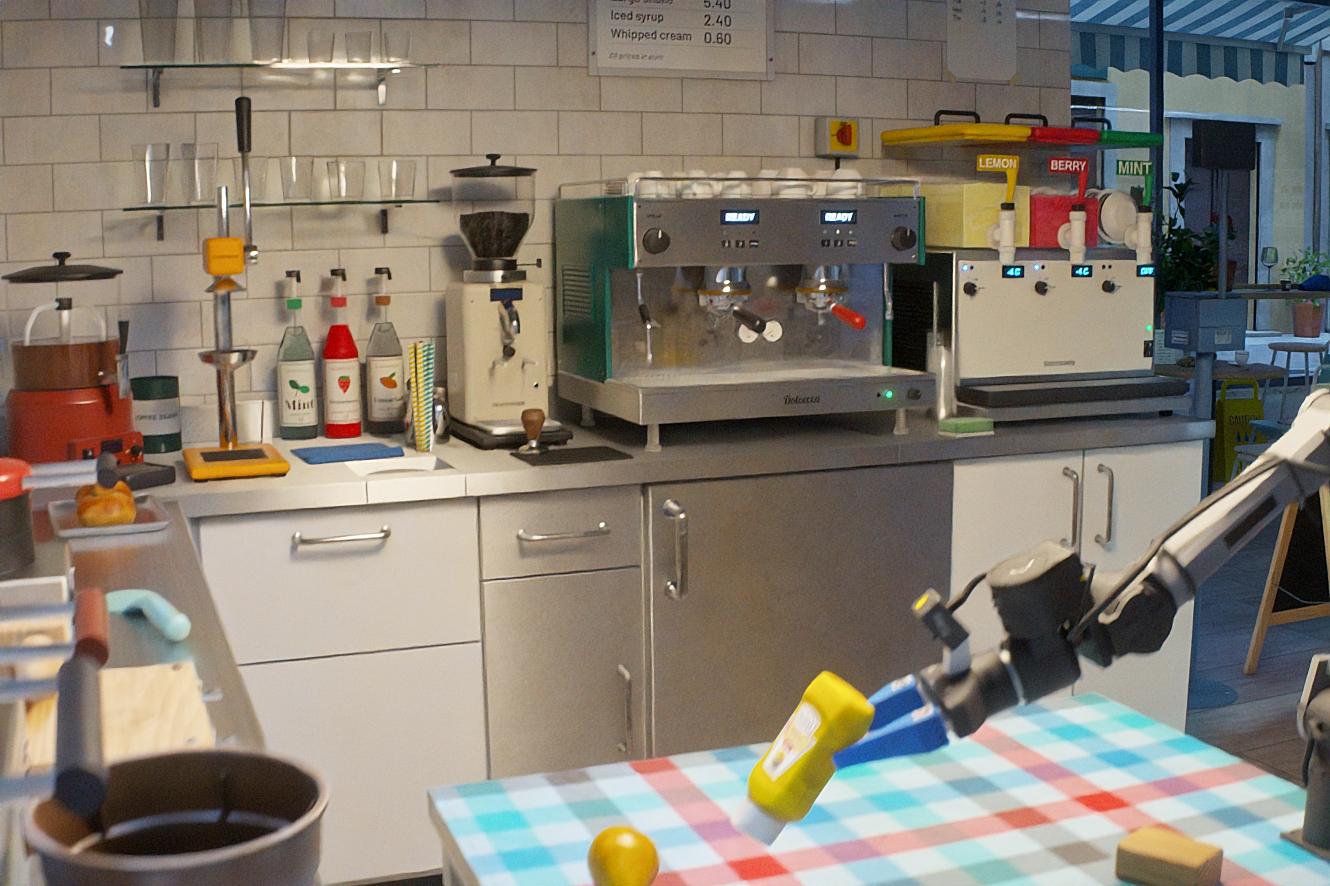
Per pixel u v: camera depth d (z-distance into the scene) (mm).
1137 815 1444
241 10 3018
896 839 1408
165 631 1592
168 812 818
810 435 3123
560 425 3000
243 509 2537
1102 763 1592
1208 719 3946
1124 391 3294
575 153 3337
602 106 3344
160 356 3062
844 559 2999
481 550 2745
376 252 3203
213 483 2603
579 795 1532
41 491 2531
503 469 2730
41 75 2886
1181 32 9136
